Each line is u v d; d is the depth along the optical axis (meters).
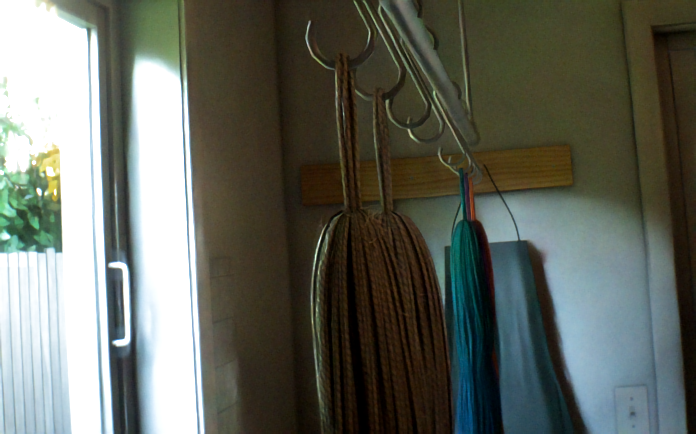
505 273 2.221
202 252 1.691
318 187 2.380
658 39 2.390
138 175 1.702
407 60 0.688
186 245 1.665
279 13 2.488
